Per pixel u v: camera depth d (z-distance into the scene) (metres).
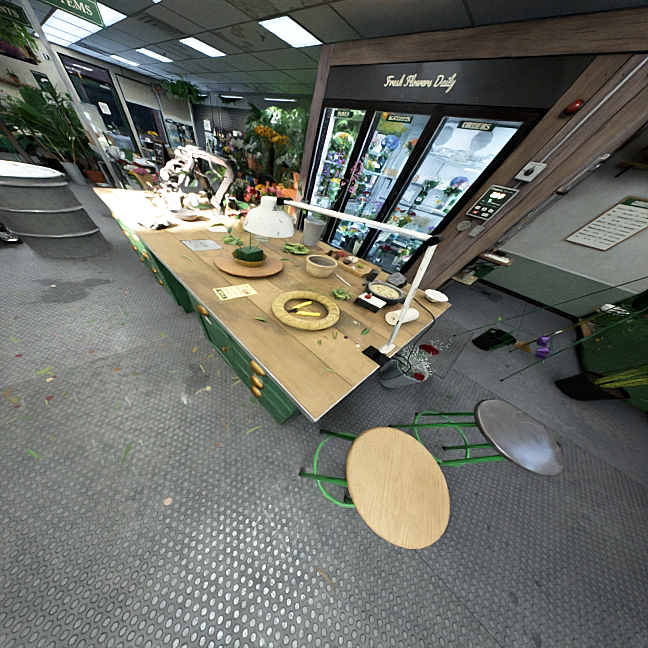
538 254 3.193
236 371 1.170
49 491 0.791
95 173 4.039
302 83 3.715
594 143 1.282
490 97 1.470
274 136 4.021
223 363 1.396
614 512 1.131
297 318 0.687
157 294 1.825
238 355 0.853
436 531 0.501
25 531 0.709
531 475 1.203
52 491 0.793
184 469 0.920
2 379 1.061
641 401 1.839
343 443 1.140
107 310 1.566
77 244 1.949
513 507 1.055
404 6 1.584
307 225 1.255
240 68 3.741
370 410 1.332
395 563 0.819
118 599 0.643
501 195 1.647
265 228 0.531
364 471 0.574
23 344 1.229
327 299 0.807
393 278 1.078
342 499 0.946
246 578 0.721
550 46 1.220
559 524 1.035
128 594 0.653
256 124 4.595
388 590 0.762
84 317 1.472
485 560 0.877
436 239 0.342
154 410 1.085
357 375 0.582
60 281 1.715
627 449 1.488
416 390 1.538
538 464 0.690
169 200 1.328
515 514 1.032
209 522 0.809
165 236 1.061
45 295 1.563
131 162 2.811
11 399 0.999
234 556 0.754
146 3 2.407
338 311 0.762
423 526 0.505
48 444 0.898
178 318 1.645
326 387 0.530
